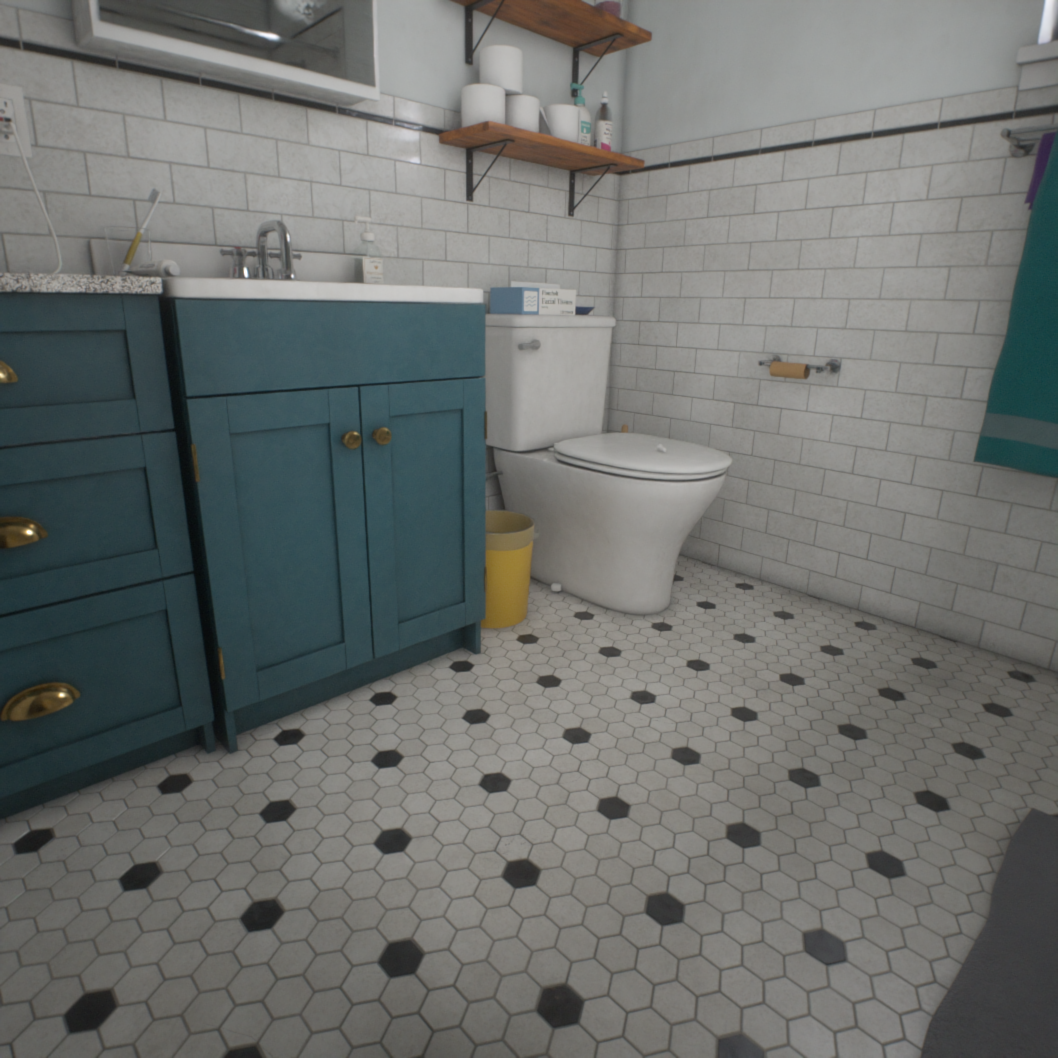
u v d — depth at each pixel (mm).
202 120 1373
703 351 2125
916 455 1736
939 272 1618
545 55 1916
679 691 1498
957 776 1229
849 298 1781
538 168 1987
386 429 1273
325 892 963
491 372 1929
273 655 1262
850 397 1827
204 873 989
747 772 1235
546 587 2049
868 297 1746
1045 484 1545
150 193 1290
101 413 999
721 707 1440
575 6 1701
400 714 1394
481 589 1578
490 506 2166
